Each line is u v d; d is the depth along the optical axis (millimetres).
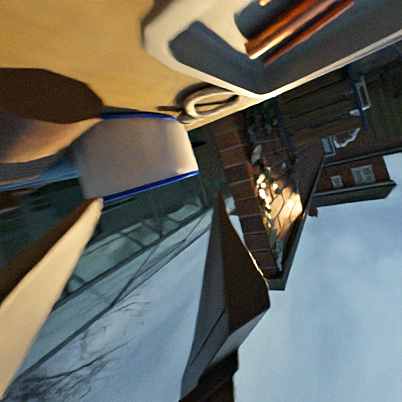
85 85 64
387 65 2815
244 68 147
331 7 113
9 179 161
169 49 82
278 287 548
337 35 138
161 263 2628
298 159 1158
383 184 8688
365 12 126
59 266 69
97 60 107
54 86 58
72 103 61
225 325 66
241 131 595
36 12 77
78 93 62
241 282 76
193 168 234
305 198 1133
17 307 57
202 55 104
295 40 127
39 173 168
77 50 98
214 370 83
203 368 77
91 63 109
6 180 162
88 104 64
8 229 1753
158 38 70
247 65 148
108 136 173
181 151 220
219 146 596
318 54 146
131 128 183
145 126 191
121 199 1281
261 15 102
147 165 185
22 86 54
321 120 709
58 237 65
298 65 154
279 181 790
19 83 53
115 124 177
